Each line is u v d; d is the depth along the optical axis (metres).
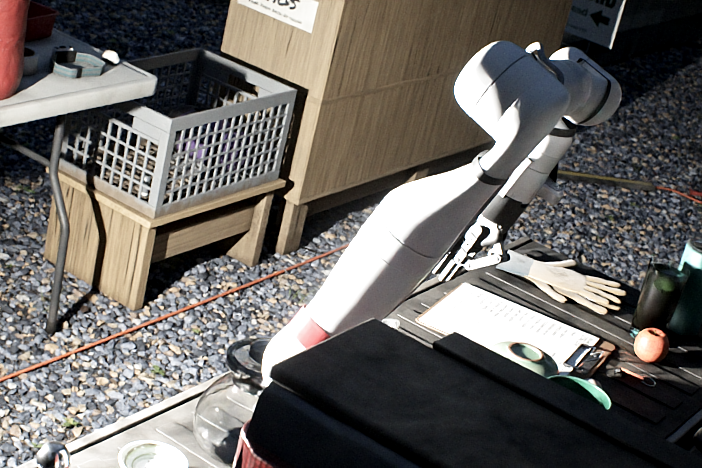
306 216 4.704
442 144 5.146
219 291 4.300
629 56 7.906
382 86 4.615
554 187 1.893
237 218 4.350
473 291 2.675
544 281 2.755
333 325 1.619
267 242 4.689
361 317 1.608
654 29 8.054
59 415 3.480
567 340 2.570
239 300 4.262
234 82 4.528
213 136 4.011
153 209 3.914
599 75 1.761
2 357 3.664
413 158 5.005
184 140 3.894
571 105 1.649
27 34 3.684
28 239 4.317
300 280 4.477
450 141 5.189
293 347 1.646
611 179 5.979
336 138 4.513
